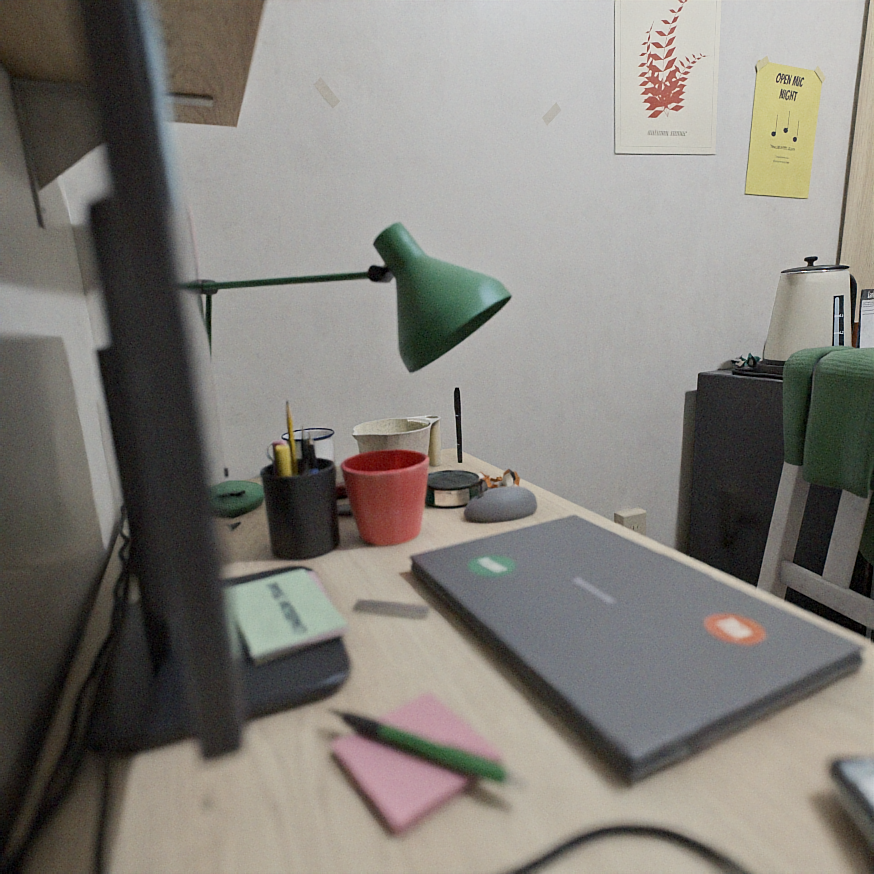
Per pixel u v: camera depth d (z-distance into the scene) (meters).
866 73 1.390
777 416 1.179
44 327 0.606
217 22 0.526
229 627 0.232
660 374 1.349
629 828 0.295
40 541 0.490
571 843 0.288
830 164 1.439
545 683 0.390
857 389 0.802
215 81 0.652
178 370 0.207
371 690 0.419
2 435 0.435
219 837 0.308
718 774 0.331
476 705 0.397
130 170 0.190
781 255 1.431
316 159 0.969
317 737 0.375
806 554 1.161
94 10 0.180
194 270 0.414
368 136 0.995
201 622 0.226
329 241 1.001
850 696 0.390
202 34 0.546
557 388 1.243
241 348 0.976
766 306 1.443
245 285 0.739
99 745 0.364
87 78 0.183
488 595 0.506
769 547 0.982
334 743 0.359
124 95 0.186
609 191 1.204
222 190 0.922
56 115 0.648
